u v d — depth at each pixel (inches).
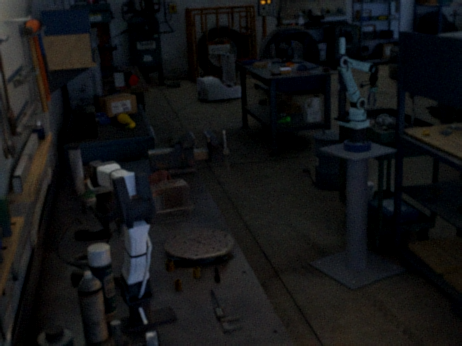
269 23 496.70
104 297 70.45
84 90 179.57
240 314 70.07
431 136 144.92
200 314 70.51
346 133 175.90
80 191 114.28
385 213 165.63
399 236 159.65
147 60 452.85
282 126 262.06
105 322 66.24
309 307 139.46
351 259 154.25
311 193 213.46
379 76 452.67
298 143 279.43
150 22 446.47
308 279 152.48
